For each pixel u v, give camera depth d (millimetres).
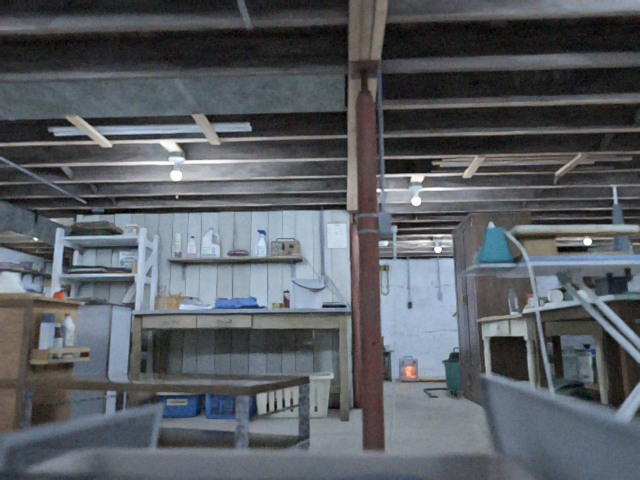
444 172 4000
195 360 4844
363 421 2077
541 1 2030
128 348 3927
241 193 4484
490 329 4431
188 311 4171
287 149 3657
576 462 694
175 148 3524
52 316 2687
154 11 2087
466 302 5207
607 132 3471
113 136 3288
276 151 3658
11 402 2558
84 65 2500
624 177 4352
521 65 2416
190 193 4476
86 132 3090
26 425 2404
